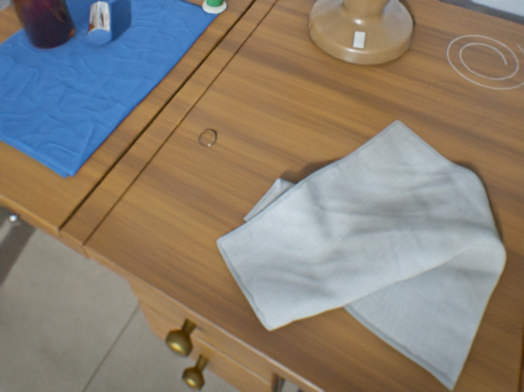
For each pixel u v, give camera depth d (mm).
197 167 439
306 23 590
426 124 474
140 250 382
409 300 350
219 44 563
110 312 1029
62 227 403
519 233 391
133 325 1010
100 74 524
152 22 590
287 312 336
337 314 347
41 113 483
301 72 528
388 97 501
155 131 469
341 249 373
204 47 559
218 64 538
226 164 441
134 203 412
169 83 516
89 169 437
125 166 440
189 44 558
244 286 353
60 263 1106
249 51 553
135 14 601
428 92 506
